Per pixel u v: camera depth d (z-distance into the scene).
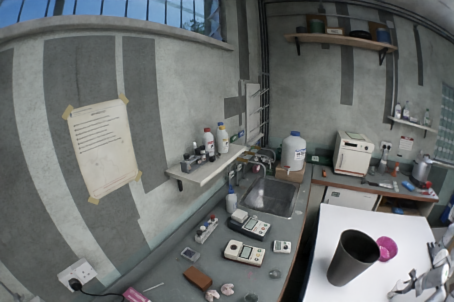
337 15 1.168
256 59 1.465
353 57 1.286
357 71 1.318
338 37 1.118
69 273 0.304
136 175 0.597
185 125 0.803
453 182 0.681
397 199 1.266
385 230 0.844
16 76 0.171
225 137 0.857
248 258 0.702
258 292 0.558
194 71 0.787
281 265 0.678
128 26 0.415
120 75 0.472
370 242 0.579
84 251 0.397
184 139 0.813
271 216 1.023
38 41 0.195
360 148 1.229
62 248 0.323
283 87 1.822
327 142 1.756
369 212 1.086
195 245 0.835
